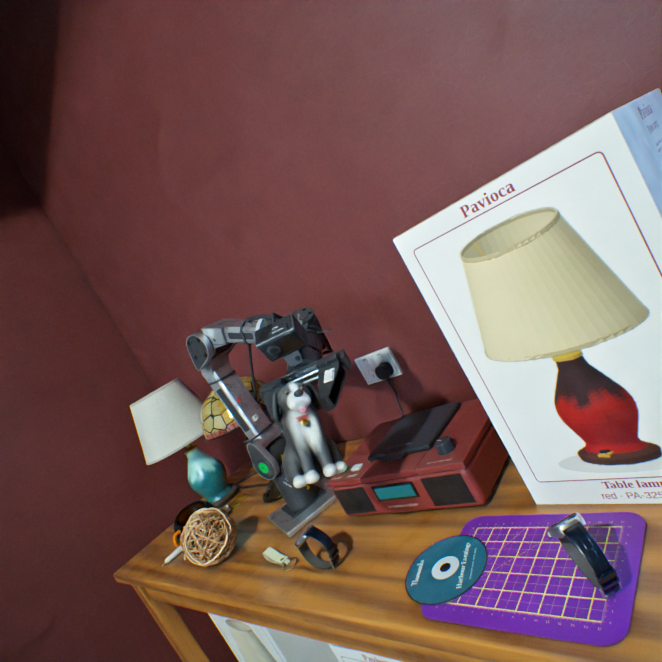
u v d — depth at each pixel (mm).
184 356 1679
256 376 1477
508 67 743
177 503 1839
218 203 1253
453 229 556
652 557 486
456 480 710
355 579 715
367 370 1177
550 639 462
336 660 1181
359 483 834
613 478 567
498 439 784
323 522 943
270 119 1045
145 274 1604
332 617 670
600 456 565
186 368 1705
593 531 555
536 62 720
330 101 944
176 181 1314
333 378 682
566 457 594
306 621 724
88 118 1427
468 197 528
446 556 648
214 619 1260
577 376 540
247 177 1155
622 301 477
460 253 563
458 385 1049
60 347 1728
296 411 645
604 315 493
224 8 996
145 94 1242
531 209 492
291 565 853
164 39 1126
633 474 549
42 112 1558
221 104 1108
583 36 675
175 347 1689
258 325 884
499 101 770
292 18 918
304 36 919
